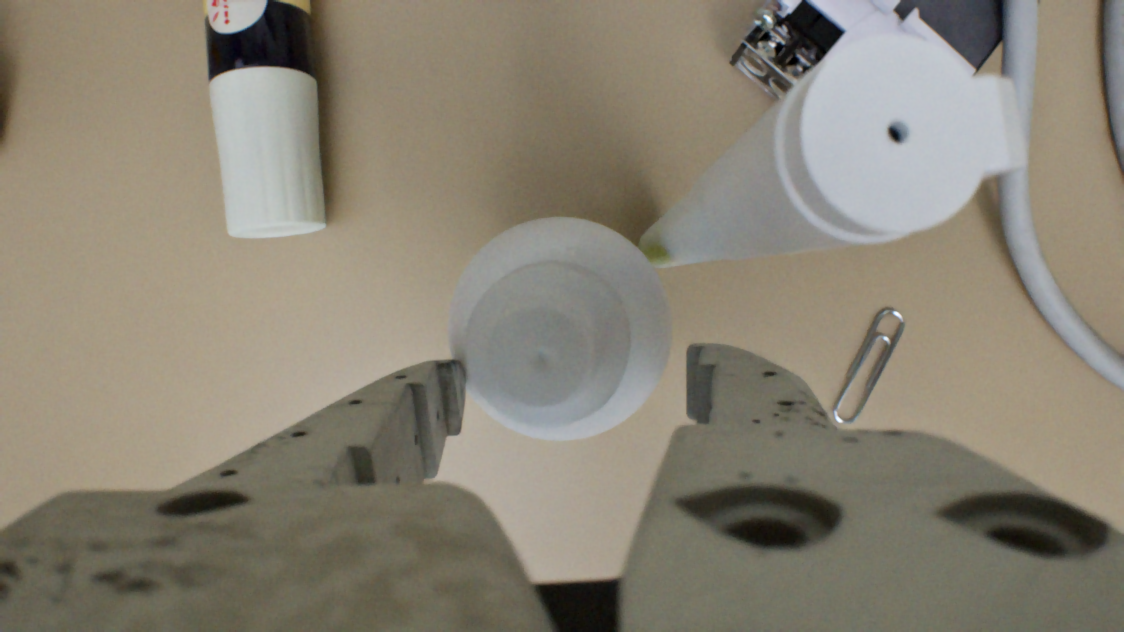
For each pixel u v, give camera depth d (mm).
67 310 179
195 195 175
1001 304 162
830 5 132
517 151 168
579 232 100
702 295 167
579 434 103
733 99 164
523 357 70
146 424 180
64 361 180
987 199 161
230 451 178
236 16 144
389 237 172
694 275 167
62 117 176
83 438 181
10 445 184
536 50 166
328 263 173
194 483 56
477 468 174
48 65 176
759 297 166
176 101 174
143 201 176
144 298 177
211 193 174
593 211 168
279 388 176
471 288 101
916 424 165
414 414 83
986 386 163
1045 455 163
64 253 178
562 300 75
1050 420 163
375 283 173
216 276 175
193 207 175
